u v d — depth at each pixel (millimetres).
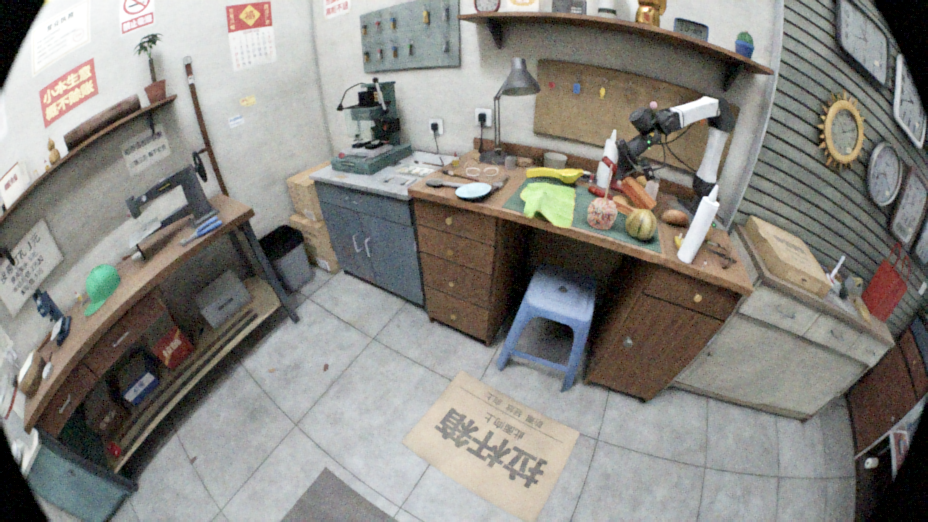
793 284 515
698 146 807
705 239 681
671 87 747
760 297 612
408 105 1385
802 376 589
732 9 420
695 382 963
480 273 1063
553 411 1078
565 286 1067
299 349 1328
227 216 977
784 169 582
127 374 705
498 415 1077
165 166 879
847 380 379
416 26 1069
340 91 1532
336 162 1312
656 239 710
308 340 1378
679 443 851
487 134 1283
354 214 1340
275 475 796
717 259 634
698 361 903
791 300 531
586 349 1323
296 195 1610
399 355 1330
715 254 653
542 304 995
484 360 1306
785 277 530
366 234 1384
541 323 1475
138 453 605
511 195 917
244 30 939
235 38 921
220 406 992
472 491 825
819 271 459
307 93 1517
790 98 433
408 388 1188
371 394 1156
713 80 640
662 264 659
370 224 1319
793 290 505
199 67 830
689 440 847
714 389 918
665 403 1023
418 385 1202
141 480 500
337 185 1278
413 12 1025
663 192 991
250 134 1283
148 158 774
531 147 1197
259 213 1520
